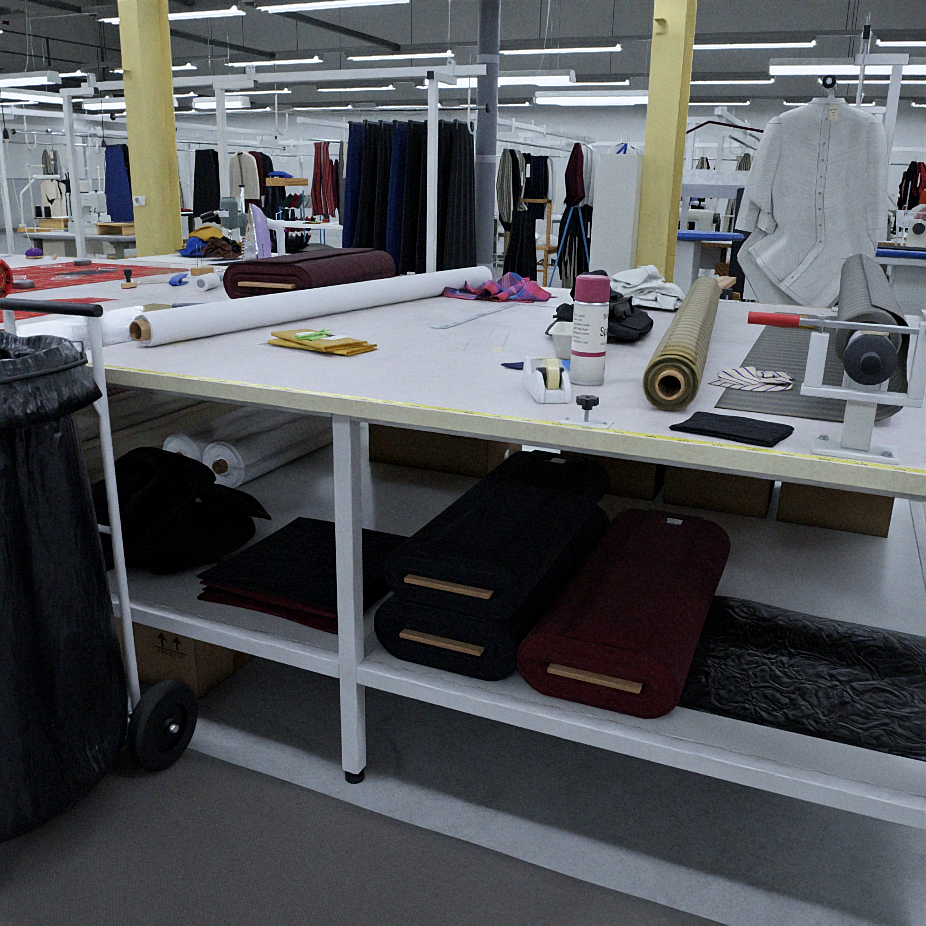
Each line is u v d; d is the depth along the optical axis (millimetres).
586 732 1620
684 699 1707
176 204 6068
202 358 1819
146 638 2200
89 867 1630
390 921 1532
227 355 1854
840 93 16241
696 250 7838
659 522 2213
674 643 1660
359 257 2882
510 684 1750
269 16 20452
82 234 6885
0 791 1518
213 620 1975
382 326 2264
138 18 5447
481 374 1720
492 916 1548
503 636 1710
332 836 1734
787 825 1793
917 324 2555
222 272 3508
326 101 19260
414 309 2579
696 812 1830
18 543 1475
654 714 1630
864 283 1736
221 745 2016
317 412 1659
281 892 1589
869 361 1141
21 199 8647
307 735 2063
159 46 5750
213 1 8160
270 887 1600
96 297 2723
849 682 1773
